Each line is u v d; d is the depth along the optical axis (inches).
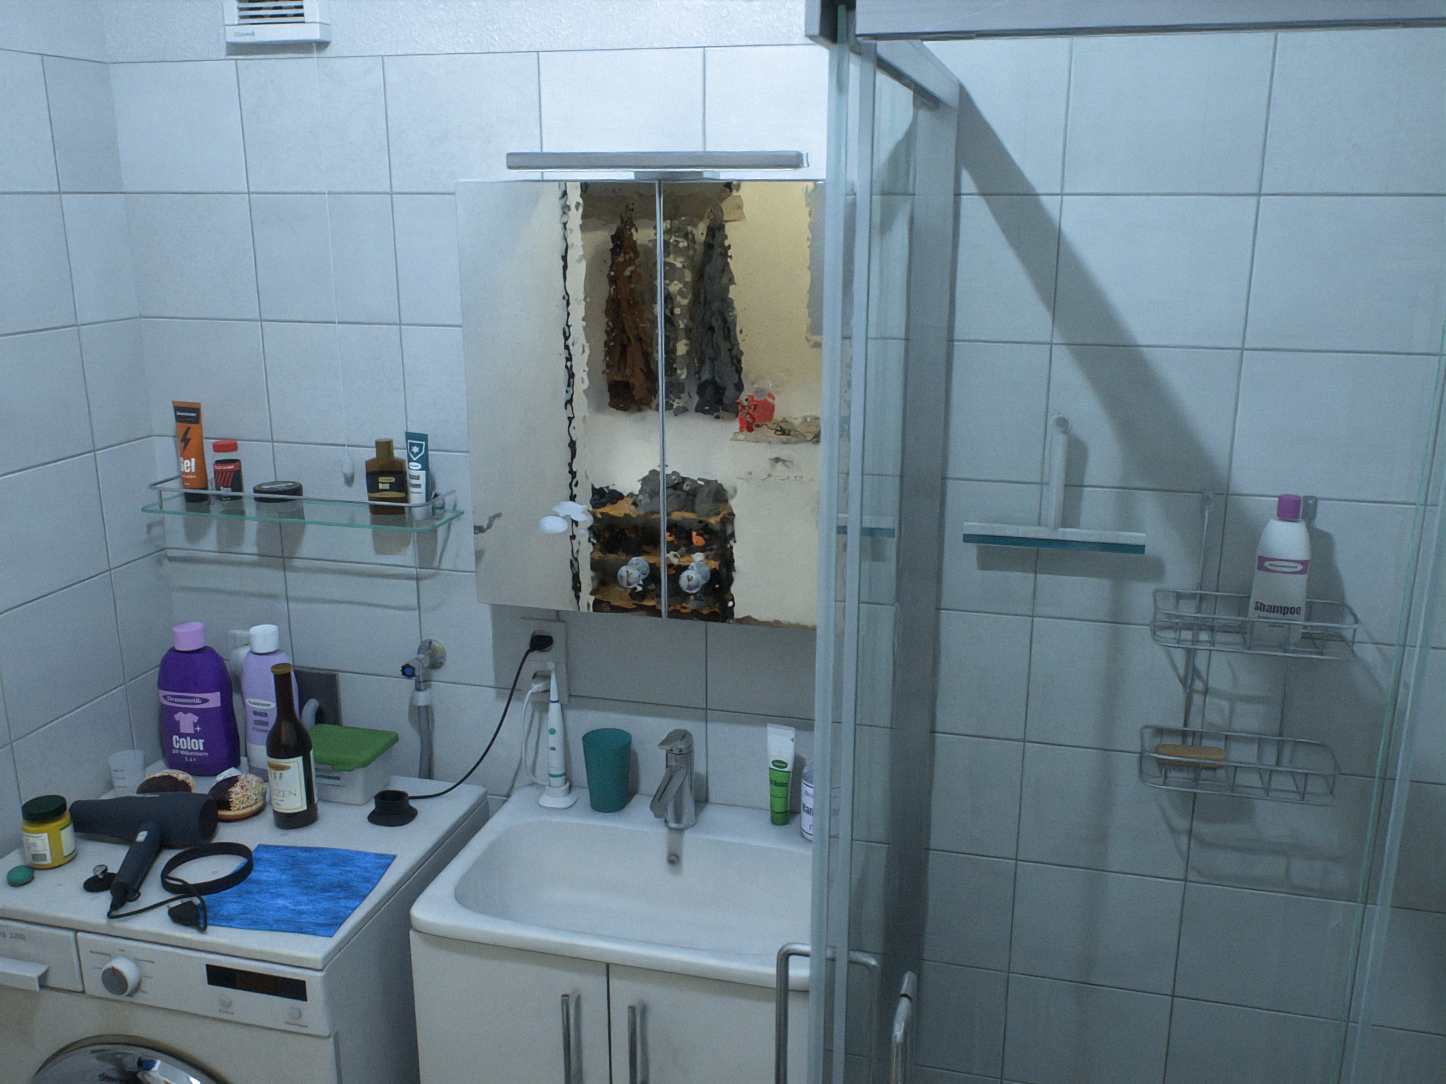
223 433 84.94
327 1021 66.35
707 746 81.99
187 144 80.16
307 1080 67.77
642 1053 68.64
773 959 65.76
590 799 81.66
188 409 82.21
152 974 68.38
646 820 80.25
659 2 70.75
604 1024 68.77
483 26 73.55
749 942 76.69
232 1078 69.10
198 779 84.88
